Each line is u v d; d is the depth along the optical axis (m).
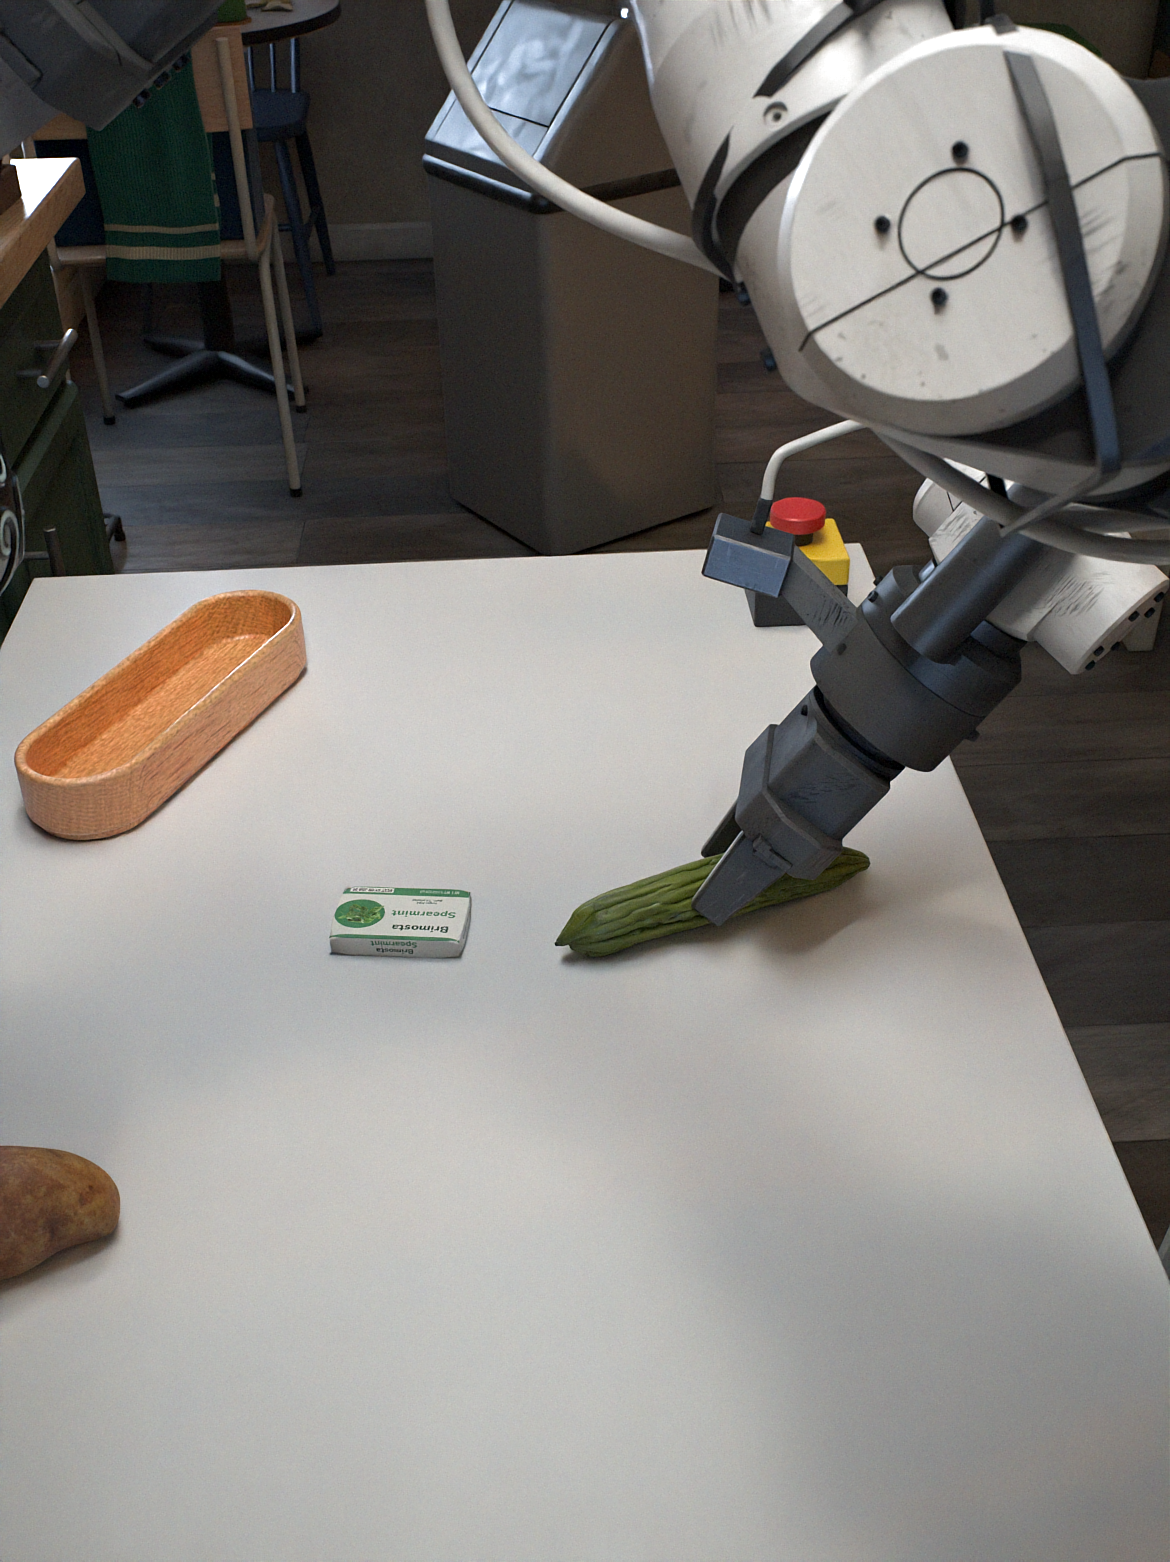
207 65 2.780
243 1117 0.848
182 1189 0.809
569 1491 0.673
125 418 3.538
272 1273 0.767
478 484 3.041
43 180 1.655
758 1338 0.732
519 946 0.954
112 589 1.327
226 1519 0.666
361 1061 0.880
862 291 0.339
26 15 0.465
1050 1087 0.854
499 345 2.819
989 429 0.336
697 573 1.329
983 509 0.443
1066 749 2.422
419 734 1.142
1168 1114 1.826
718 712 1.157
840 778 0.878
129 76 0.483
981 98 0.326
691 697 1.174
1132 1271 0.757
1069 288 0.315
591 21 2.593
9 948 0.962
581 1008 0.910
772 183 0.383
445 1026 0.901
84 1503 0.674
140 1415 0.706
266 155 4.266
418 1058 0.881
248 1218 0.794
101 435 3.465
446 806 1.071
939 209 0.331
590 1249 0.774
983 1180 0.804
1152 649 2.654
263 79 4.166
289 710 1.171
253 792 1.088
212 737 1.107
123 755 1.107
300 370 3.751
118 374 3.754
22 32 0.468
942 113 0.330
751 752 0.958
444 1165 0.819
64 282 3.960
